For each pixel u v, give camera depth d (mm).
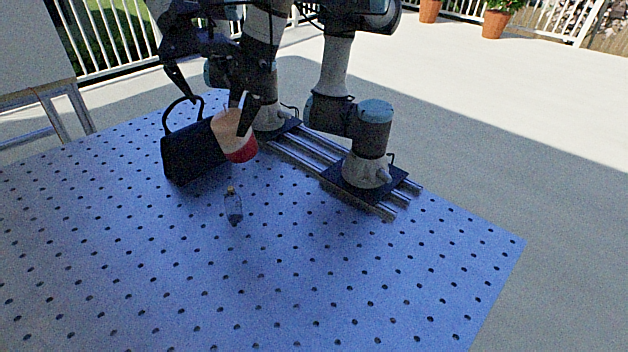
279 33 538
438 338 634
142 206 870
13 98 1514
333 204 895
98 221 827
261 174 980
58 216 836
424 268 751
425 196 930
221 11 712
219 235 805
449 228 843
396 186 958
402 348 618
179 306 667
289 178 971
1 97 1482
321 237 809
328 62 800
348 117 828
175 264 747
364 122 809
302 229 826
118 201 881
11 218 827
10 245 766
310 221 847
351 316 661
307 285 710
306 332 635
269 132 1101
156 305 667
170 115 1215
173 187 927
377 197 882
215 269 733
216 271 729
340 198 914
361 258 766
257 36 528
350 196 921
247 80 558
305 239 803
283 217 855
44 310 653
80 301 669
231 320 648
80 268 726
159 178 954
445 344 626
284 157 1046
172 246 776
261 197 908
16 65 1466
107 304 666
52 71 1568
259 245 786
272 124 1098
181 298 680
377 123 800
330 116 842
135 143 1078
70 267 734
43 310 653
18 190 901
